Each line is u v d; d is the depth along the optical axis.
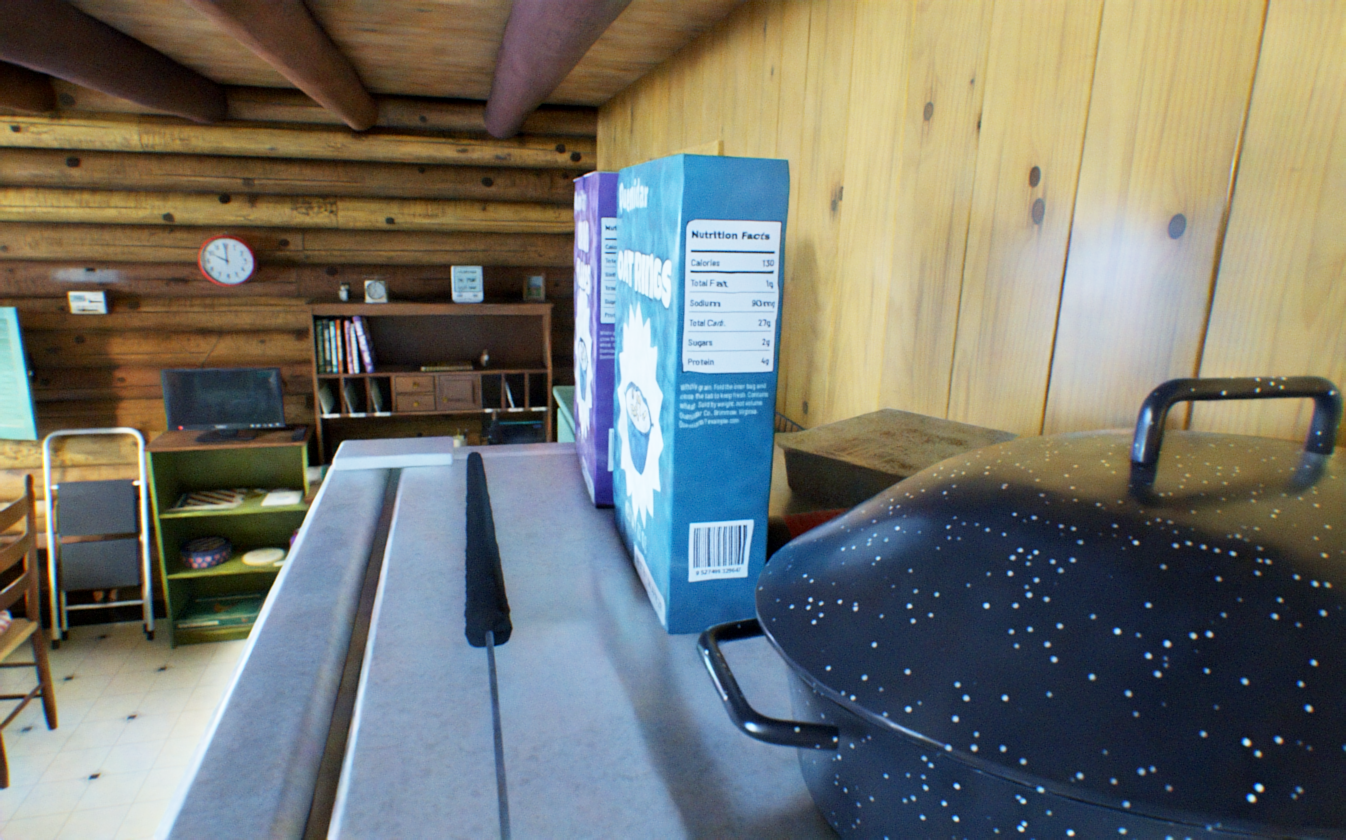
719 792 0.353
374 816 0.334
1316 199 0.623
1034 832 0.252
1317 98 0.620
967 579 0.284
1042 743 0.241
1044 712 0.246
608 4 1.243
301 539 0.621
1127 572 0.267
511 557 0.586
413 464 0.781
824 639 0.294
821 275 1.472
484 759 0.370
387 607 0.508
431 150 3.540
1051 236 0.901
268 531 3.735
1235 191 0.687
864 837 0.301
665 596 0.478
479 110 3.544
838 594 0.309
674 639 0.479
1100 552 0.275
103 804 2.568
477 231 3.696
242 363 3.574
